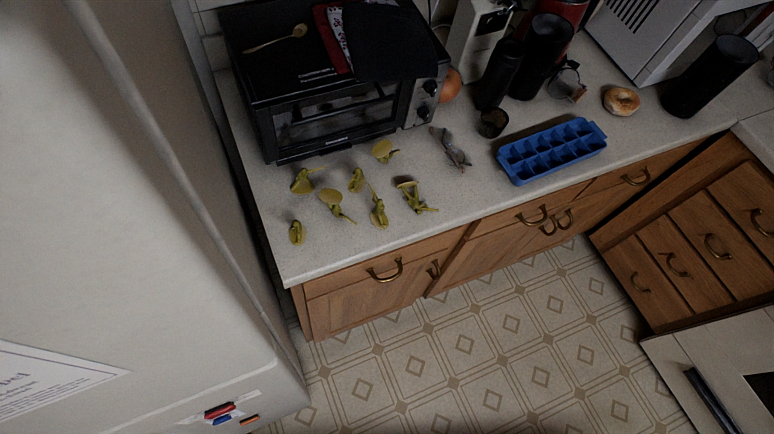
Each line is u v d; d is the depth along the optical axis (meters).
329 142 0.942
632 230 1.644
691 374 1.501
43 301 0.188
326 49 0.834
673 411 1.665
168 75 0.357
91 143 0.127
